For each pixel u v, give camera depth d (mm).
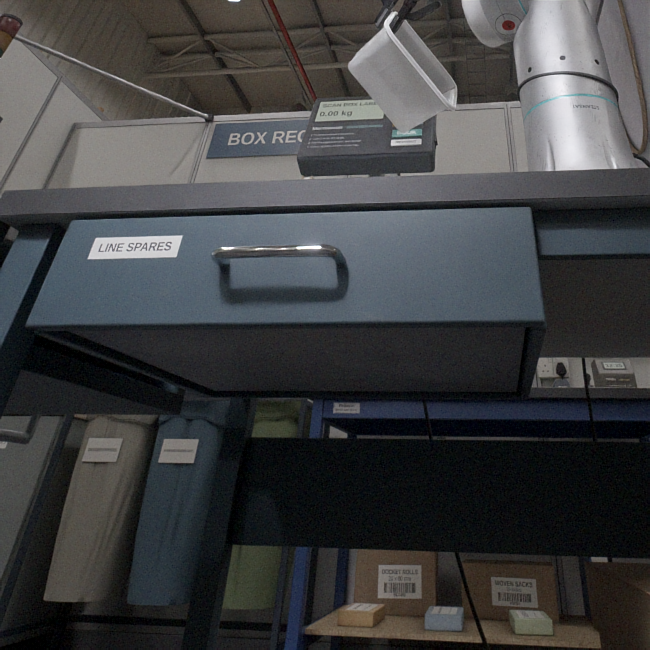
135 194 567
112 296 505
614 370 2381
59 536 2138
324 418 2061
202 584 863
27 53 3628
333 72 14654
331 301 480
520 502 896
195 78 14983
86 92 11307
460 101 15316
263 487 948
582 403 1980
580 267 657
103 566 2094
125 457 2266
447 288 475
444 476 929
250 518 923
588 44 733
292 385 753
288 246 481
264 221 535
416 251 499
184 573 2051
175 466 2220
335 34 13034
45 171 3719
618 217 518
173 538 2092
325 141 1181
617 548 849
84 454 2274
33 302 544
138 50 13160
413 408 2029
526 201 518
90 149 3839
